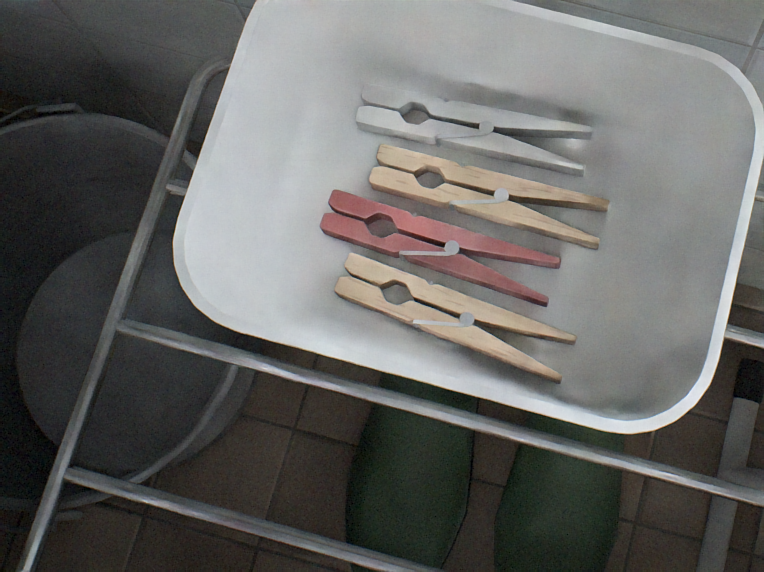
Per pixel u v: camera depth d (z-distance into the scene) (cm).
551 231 45.7
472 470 129.4
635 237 46.8
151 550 127.4
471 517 128.3
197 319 132.6
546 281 46.4
